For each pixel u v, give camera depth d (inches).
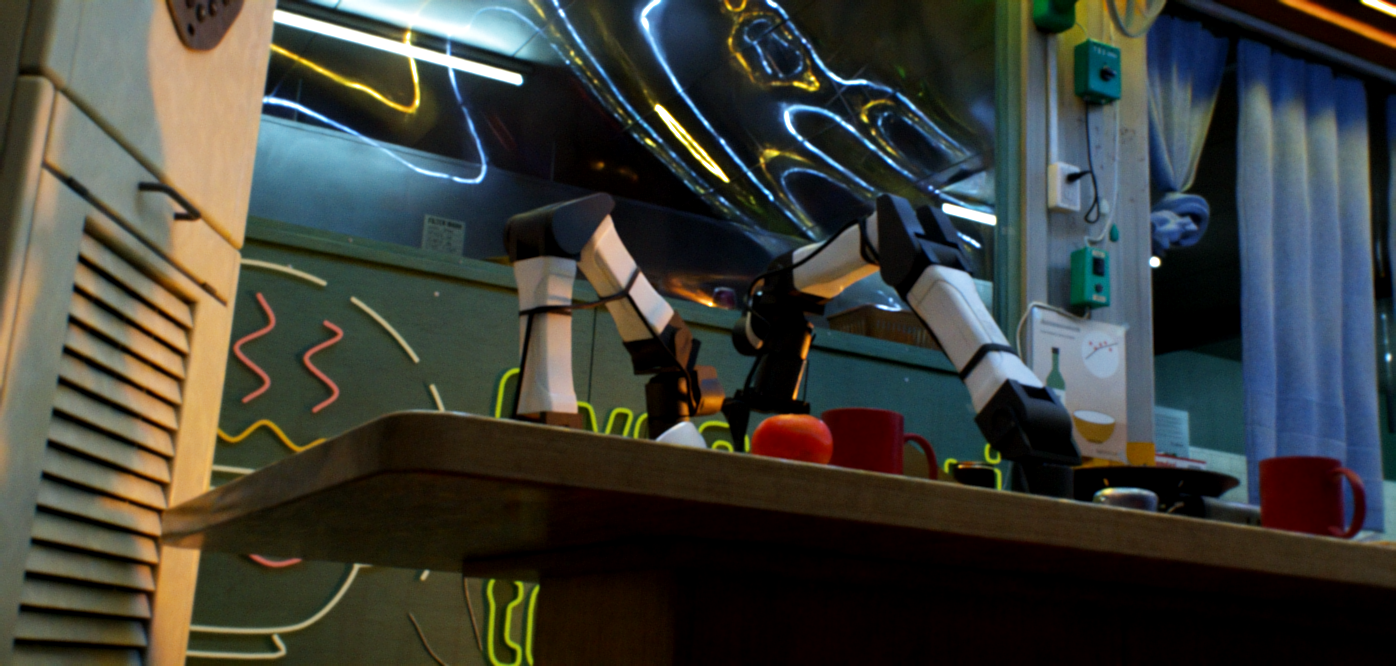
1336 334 161.37
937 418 125.20
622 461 38.51
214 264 74.50
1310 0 162.13
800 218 242.25
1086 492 76.42
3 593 54.29
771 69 184.17
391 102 202.02
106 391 62.92
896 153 210.54
